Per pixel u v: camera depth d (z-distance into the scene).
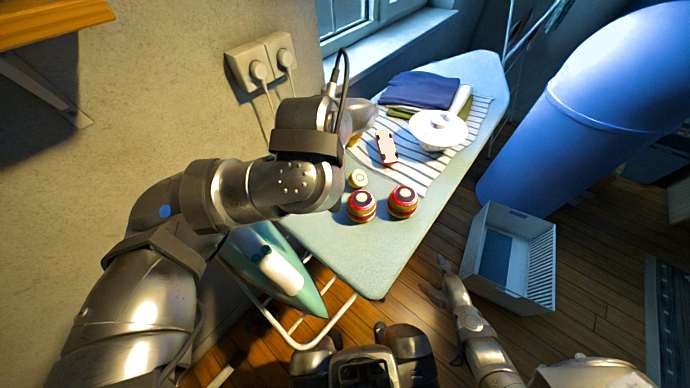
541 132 0.972
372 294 0.352
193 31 0.410
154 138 0.448
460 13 1.348
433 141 0.479
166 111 0.441
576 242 1.284
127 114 0.397
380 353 0.396
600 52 0.739
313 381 0.410
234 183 0.170
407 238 0.407
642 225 1.331
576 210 1.412
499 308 1.094
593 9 1.305
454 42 1.524
